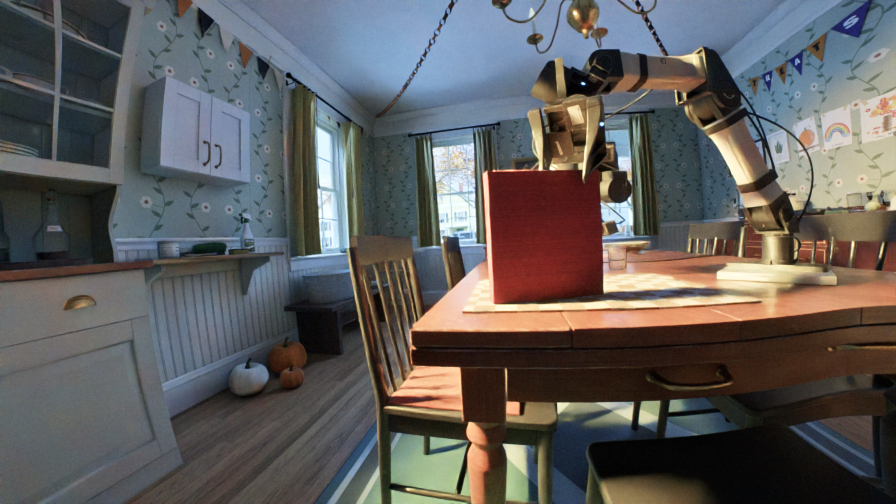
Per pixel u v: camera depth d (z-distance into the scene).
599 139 0.427
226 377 1.605
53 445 0.535
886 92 1.096
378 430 0.661
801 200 1.571
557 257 0.435
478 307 0.418
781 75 1.734
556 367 0.309
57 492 0.533
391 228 3.939
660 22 2.039
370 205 3.775
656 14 1.951
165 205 1.317
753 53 1.985
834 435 0.720
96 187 0.844
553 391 0.402
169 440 0.880
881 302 0.231
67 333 0.608
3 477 0.473
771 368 0.336
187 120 1.267
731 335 0.269
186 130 1.267
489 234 0.429
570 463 0.941
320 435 1.181
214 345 1.562
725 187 2.728
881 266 0.447
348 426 1.251
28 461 0.498
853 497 0.249
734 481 0.323
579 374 0.394
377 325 0.715
